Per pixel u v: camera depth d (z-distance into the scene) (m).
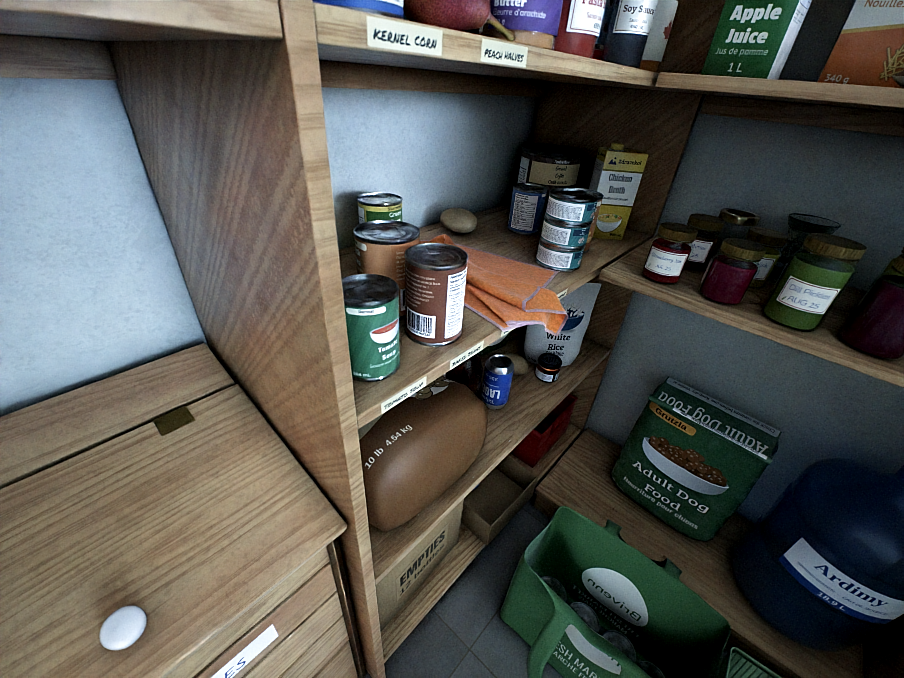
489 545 1.121
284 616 0.513
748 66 0.534
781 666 0.826
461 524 1.042
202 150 0.342
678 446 0.962
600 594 0.885
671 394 0.996
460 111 0.849
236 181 0.320
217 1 0.182
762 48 0.518
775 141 0.775
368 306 0.384
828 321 0.640
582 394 1.301
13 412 0.472
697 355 1.039
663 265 0.696
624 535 1.046
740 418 0.938
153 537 0.420
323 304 0.301
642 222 0.970
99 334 0.527
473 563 1.076
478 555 1.095
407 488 0.607
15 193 0.416
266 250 0.333
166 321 0.584
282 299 0.351
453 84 0.767
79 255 0.478
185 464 0.481
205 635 0.377
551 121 1.021
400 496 0.599
